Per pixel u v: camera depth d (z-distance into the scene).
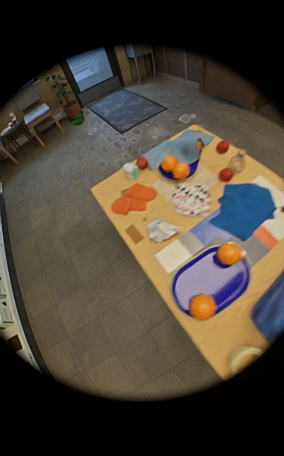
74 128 2.581
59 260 1.519
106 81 2.791
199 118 2.043
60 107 2.676
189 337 1.042
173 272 0.586
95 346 1.128
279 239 0.552
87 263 1.447
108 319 1.202
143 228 0.691
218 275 0.542
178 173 0.693
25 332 1.179
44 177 2.145
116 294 1.277
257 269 0.528
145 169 0.840
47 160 2.321
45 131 2.802
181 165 0.686
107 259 1.425
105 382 0.994
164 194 0.744
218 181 0.716
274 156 1.545
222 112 2.022
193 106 2.200
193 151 0.743
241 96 1.812
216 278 0.539
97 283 1.347
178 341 1.045
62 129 2.501
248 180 0.689
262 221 0.578
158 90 2.627
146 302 1.206
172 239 0.643
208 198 0.667
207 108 2.120
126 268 1.355
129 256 1.396
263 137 1.691
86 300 1.301
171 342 1.051
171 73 2.639
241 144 1.702
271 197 0.606
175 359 0.996
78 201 1.803
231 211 0.625
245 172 0.710
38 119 2.187
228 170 0.667
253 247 0.563
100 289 1.320
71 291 1.360
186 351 1.006
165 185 0.765
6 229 1.826
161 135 2.022
